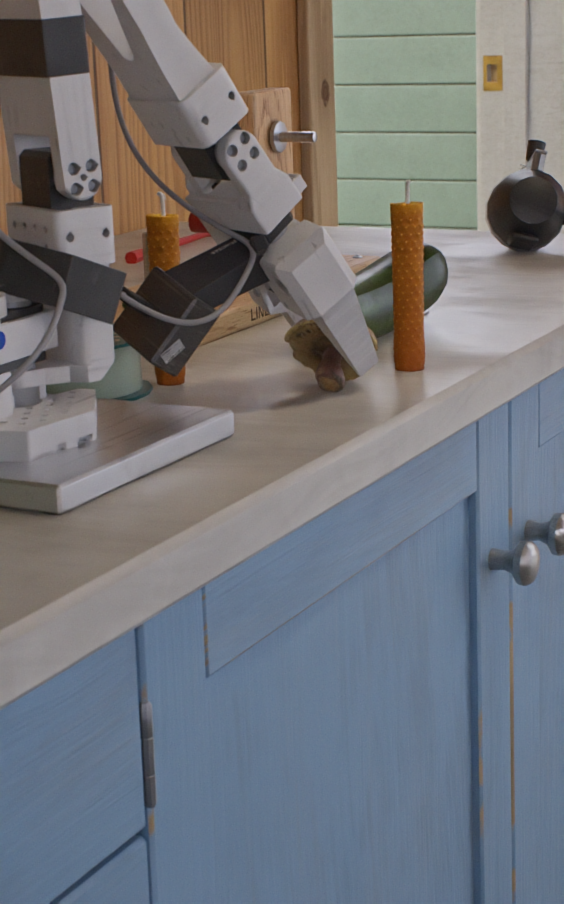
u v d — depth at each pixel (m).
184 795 0.849
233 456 0.918
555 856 1.378
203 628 0.856
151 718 0.812
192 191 0.998
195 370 1.125
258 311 1.262
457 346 1.169
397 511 1.045
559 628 1.345
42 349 0.846
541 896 1.355
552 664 1.337
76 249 0.895
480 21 2.965
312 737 0.984
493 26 2.957
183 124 0.932
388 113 5.993
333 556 0.973
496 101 2.983
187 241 1.659
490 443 1.168
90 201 0.911
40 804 0.743
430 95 5.913
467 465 1.137
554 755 1.358
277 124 1.383
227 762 0.899
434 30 5.856
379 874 1.080
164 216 1.060
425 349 1.163
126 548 0.774
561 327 1.222
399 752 1.093
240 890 0.923
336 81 6.052
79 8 0.875
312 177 2.088
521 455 1.222
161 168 1.822
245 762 0.916
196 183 0.987
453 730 1.170
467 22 5.800
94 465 0.854
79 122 0.886
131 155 1.772
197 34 1.864
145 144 1.792
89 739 0.772
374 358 1.040
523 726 1.269
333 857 1.020
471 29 5.799
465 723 1.188
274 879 0.956
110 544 0.781
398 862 1.105
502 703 1.227
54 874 0.757
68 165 0.886
